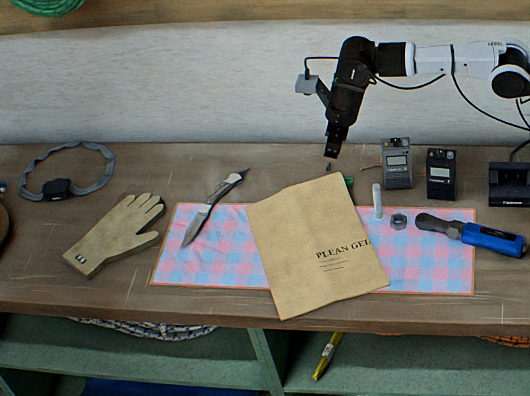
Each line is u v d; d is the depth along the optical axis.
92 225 1.604
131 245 1.548
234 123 1.767
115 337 1.777
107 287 1.496
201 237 1.585
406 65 1.319
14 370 1.825
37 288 1.488
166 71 1.657
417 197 1.668
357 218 1.619
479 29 1.581
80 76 1.661
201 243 1.574
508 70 1.302
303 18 1.541
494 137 1.789
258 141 1.806
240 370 1.732
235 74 1.666
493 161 1.742
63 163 1.731
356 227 1.603
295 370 1.737
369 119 1.756
